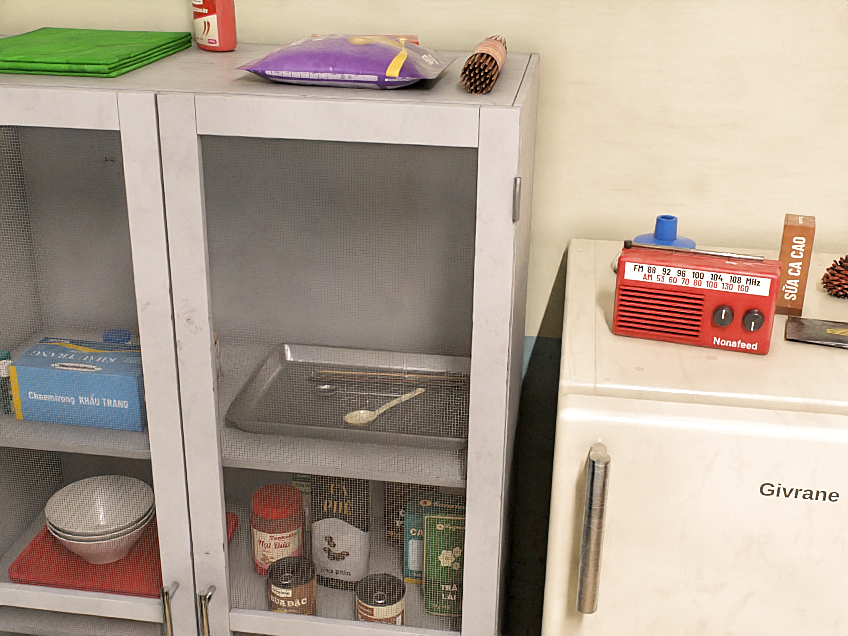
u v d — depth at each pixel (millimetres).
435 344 1735
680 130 1562
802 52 1497
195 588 1480
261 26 1598
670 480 1098
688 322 1222
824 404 1109
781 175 1565
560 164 1608
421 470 1360
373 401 1577
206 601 1425
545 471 1808
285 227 1698
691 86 1537
